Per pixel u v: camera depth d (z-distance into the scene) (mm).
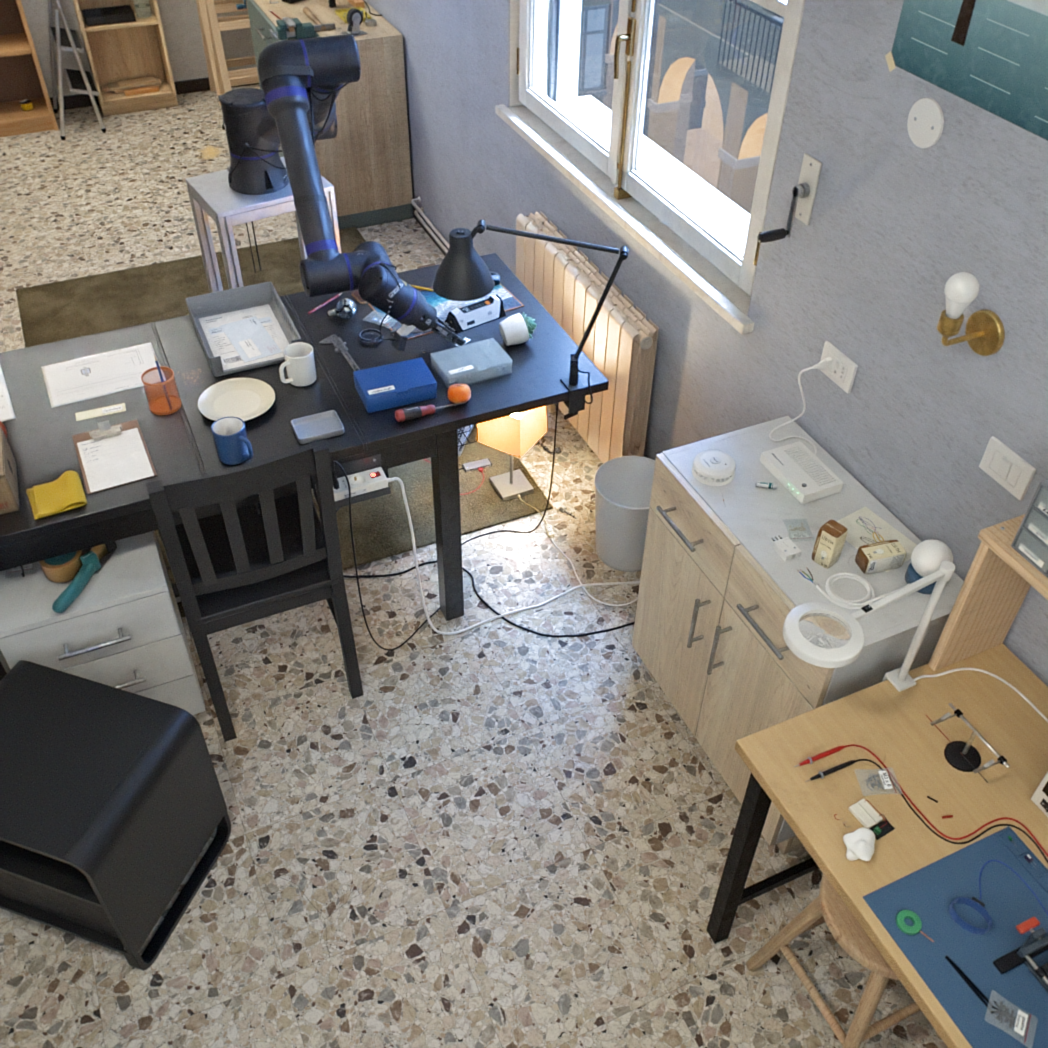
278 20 4480
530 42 3581
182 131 5984
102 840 2077
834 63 2183
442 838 2632
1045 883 1754
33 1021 2280
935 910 1714
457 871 2565
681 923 2474
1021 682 2083
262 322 3001
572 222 3565
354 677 2911
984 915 1703
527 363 2875
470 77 4061
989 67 1828
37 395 2721
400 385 2698
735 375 2868
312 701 2948
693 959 2409
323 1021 2291
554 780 2766
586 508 3590
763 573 2234
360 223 5112
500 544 3447
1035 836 1823
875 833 1816
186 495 2266
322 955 2401
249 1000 2322
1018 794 1887
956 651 2084
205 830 2474
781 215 2487
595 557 3408
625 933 2453
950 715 2018
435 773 2776
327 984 2352
